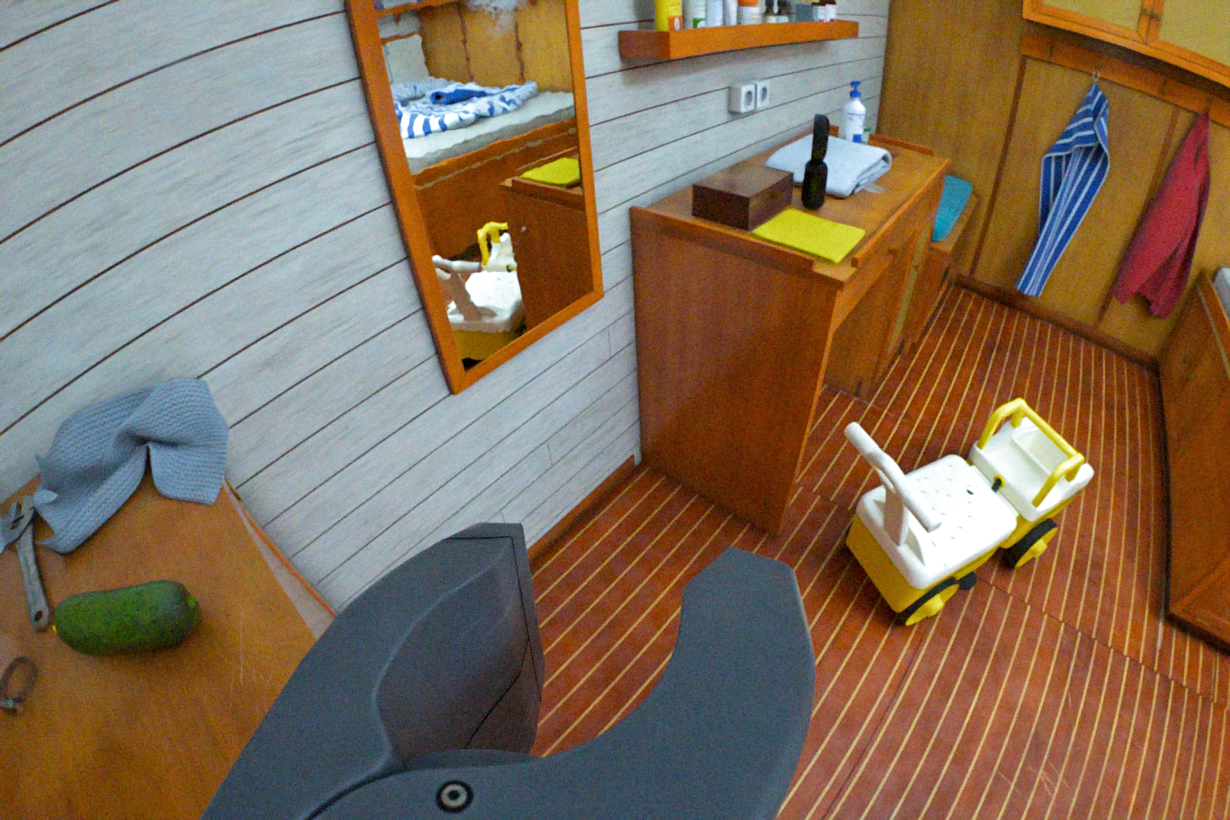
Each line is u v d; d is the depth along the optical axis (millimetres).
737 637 89
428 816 55
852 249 924
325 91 540
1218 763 631
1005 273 2033
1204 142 1108
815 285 883
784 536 1353
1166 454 1359
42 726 223
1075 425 1524
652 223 1052
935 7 1602
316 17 487
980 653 1032
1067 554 1176
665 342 1227
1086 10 1097
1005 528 997
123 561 339
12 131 291
